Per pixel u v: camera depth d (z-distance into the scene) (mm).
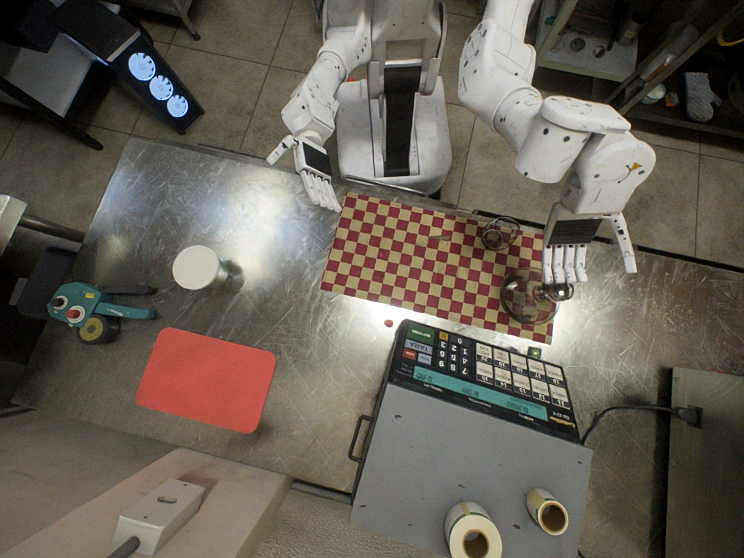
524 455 560
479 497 547
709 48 1620
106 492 558
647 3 1599
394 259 852
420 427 569
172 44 1830
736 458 611
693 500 667
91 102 1751
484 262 850
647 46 1623
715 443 651
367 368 796
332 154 1689
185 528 519
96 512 509
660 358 801
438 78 1343
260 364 795
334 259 851
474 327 816
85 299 792
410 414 573
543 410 617
